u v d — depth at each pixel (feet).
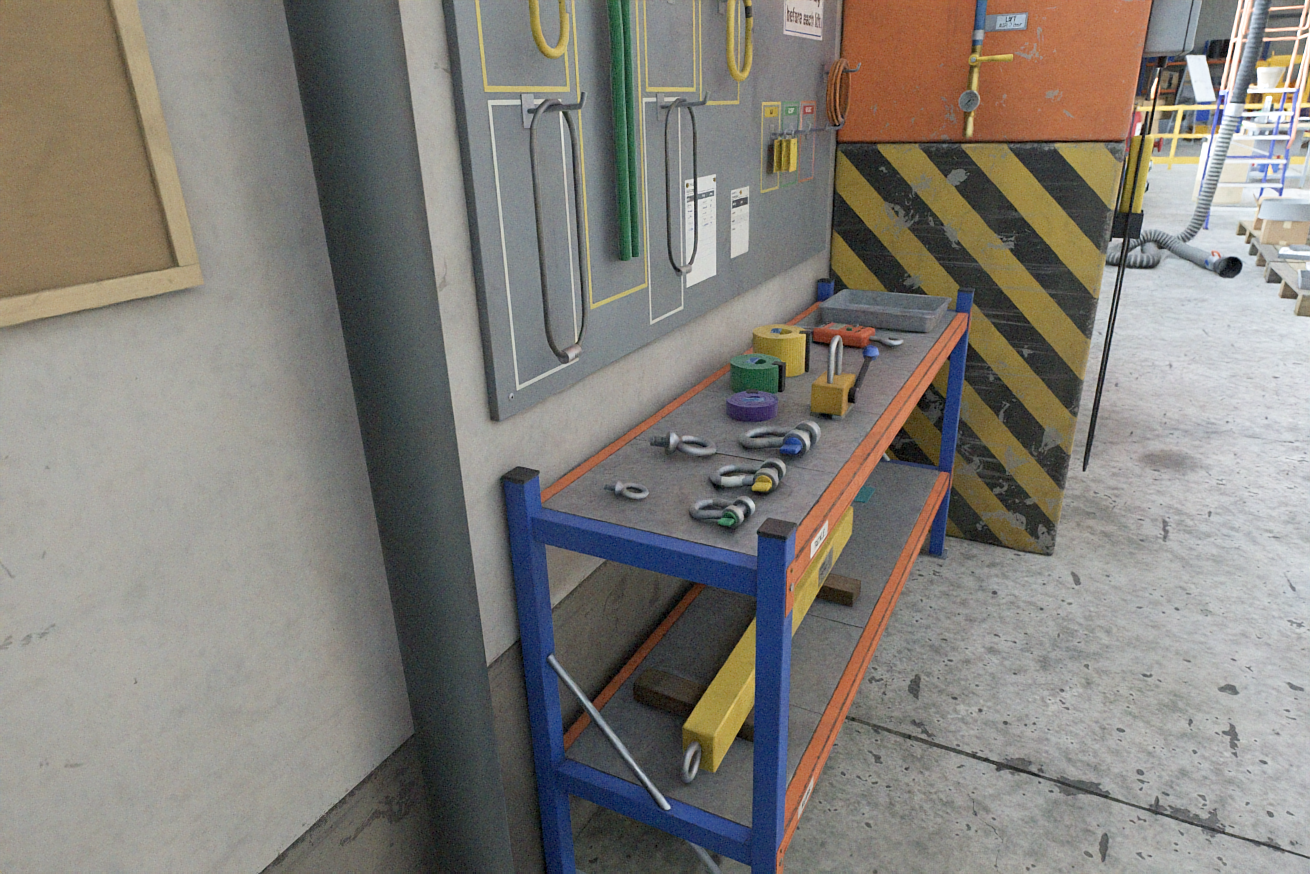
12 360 2.142
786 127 6.721
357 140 2.537
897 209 8.077
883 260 8.312
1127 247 8.054
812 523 3.943
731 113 5.728
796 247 7.406
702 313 5.809
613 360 4.797
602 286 4.563
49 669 2.340
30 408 2.196
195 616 2.722
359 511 3.296
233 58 2.546
